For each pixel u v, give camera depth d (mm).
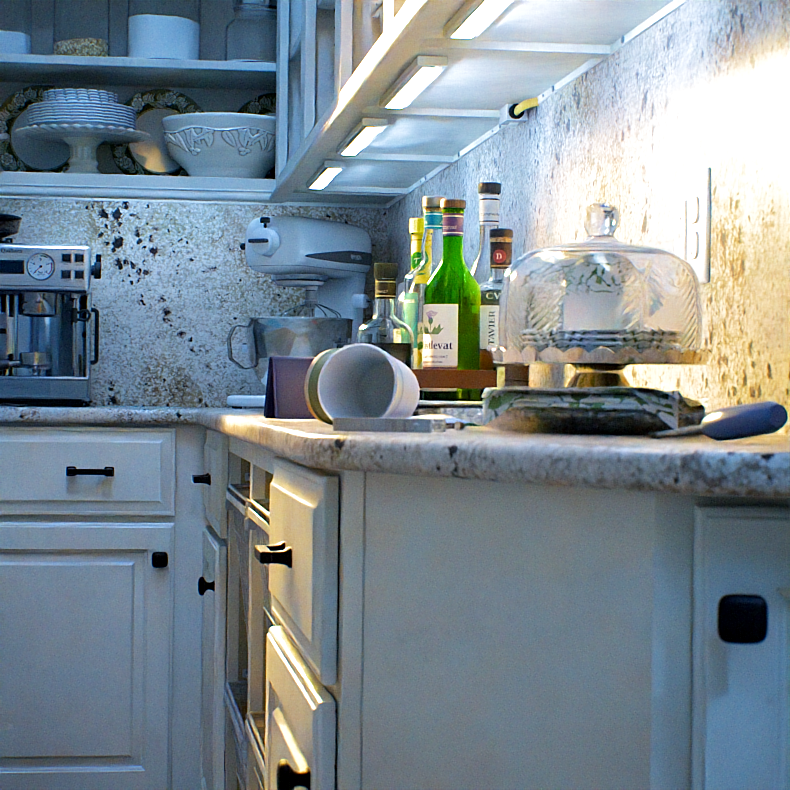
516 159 3199
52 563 4029
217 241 4684
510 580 1490
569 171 2819
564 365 2835
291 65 4358
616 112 2555
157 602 4052
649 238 2388
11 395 4261
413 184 4304
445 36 2456
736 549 1319
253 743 2670
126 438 4049
